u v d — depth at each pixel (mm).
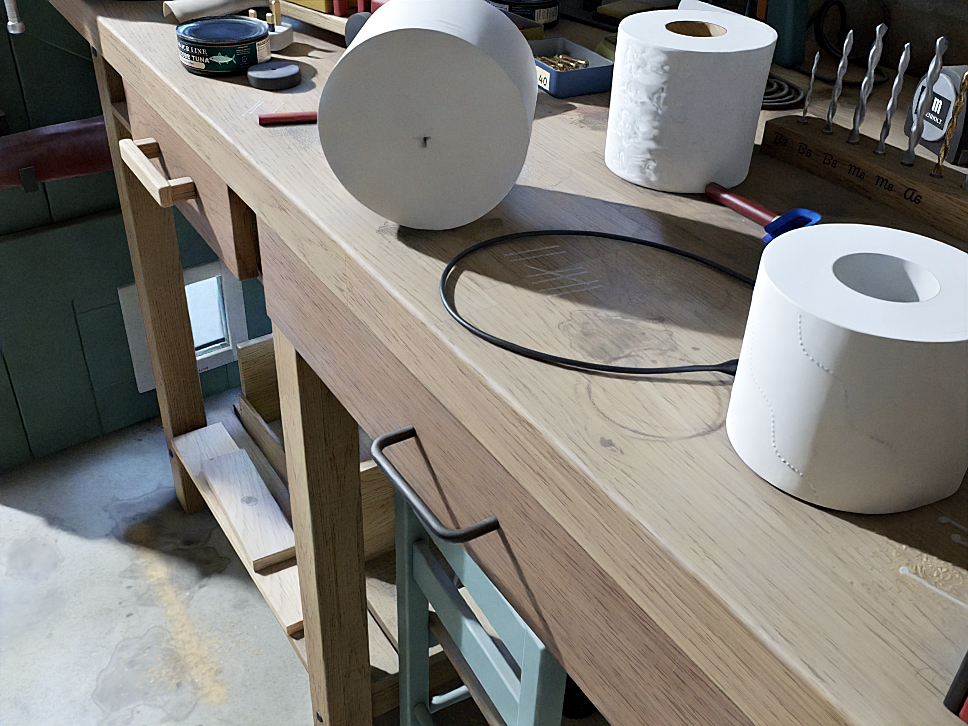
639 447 463
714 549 408
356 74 592
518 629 840
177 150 955
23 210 1568
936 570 400
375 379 670
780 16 952
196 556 1621
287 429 990
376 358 657
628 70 686
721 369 509
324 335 735
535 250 627
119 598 1541
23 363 1690
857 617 379
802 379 407
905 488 419
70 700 1383
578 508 462
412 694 1195
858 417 400
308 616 1138
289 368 924
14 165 1419
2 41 1434
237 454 1518
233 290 1869
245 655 1457
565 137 794
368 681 1203
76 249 1627
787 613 380
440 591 1005
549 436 469
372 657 1252
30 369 1703
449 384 546
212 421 1649
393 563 1389
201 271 1807
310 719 1369
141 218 1387
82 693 1393
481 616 1147
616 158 725
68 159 1456
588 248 631
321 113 608
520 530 544
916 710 344
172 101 881
